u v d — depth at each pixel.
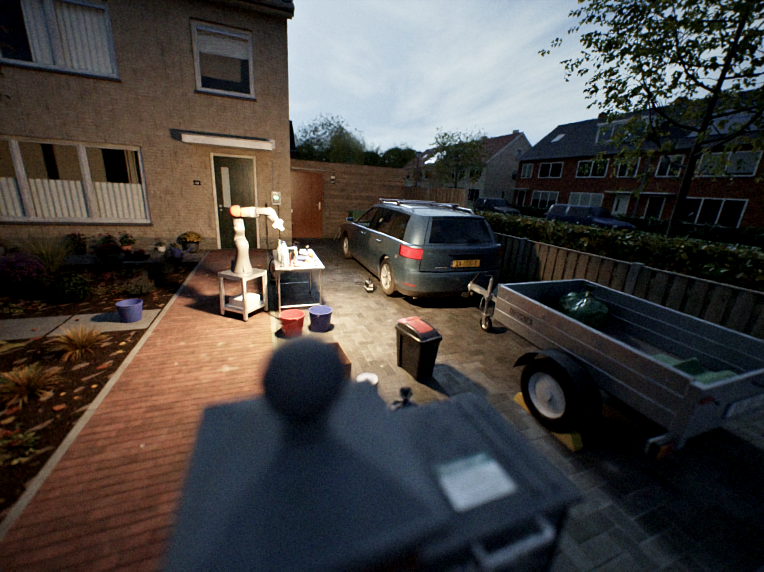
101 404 2.406
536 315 2.668
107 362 2.944
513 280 6.032
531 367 2.520
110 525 1.590
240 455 0.488
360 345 3.535
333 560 0.388
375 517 0.432
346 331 3.851
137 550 1.491
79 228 6.724
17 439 2.030
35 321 3.622
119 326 3.625
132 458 1.969
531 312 2.717
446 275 4.457
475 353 3.512
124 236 7.040
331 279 5.917
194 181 7.210
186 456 2.007
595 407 2.141
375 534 0.418
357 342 3.598
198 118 6.917
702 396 1.641
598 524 1.741
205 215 7.484
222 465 0.482
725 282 3.373
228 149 7.276
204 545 0.380
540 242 5.494
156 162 6.873
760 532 1.751
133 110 6.498
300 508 0.423
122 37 6.137
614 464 2.144
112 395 2.511
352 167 9.820
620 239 4.462
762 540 1.710
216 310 4.229
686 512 1.840
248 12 6.709
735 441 2.425
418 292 4.497
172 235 7.361
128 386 2.626
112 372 2.800
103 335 3.292
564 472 2.059
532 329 2.714
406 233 4.615
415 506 0.451
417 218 4.575
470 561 0.722
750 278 3.172
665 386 1.817
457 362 3.304
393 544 0.413
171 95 6.643
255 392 2.648
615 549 1.621
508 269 6.200
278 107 7.392
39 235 6.527
